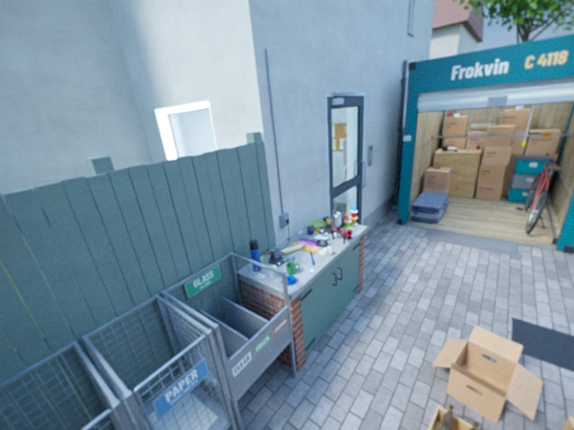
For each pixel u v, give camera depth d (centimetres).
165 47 256.8
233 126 237.1
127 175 145.0
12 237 113.5
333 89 290.5
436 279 314.3
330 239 259.4
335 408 189.8
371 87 365.1
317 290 221.1
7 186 253.1
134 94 322.9
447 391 191.5
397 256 368.7
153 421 163.2
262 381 214.2
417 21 703.0
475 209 488.2
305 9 233.1
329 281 236.3
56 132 274.1
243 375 161.6
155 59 273.1
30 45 249.3
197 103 268.3
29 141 259.7
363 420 181.0
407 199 439.1
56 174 279.7
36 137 263.0
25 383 125.4
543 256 337.0
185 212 175.8
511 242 370.9
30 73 252.4
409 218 478.0
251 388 209.6
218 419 161.4
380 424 177.8
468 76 338.1
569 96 296.3
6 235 112.0
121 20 286.1
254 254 211.2
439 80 357.9
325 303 237.6
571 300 264.2
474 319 253.0
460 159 528.7
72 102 279.9
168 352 183.9
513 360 183.6
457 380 182.3
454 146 565.5
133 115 327.2
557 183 474.7
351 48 305.7
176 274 178.4
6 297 115.5
